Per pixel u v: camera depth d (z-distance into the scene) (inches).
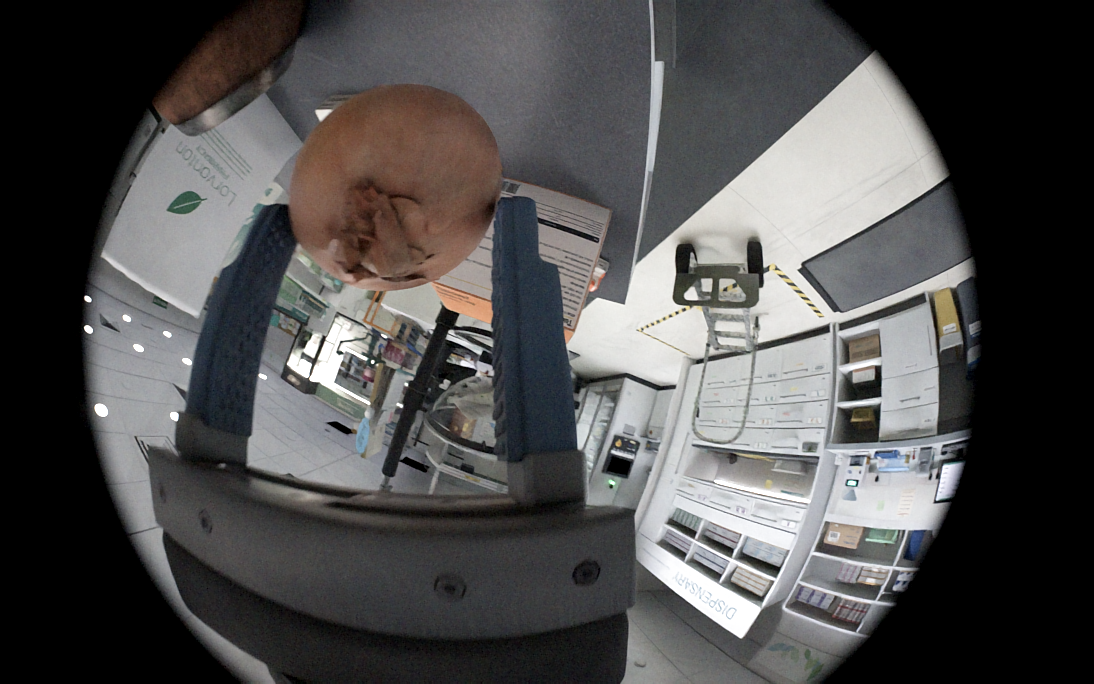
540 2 2.96
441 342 28.04
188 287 5.60
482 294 8.05
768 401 68.98
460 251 3.47
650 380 181.62
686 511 84.34
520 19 3.49
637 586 95.72
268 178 7.90
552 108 5.95
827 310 49.42
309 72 4.70
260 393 146.19
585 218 8.83
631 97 4.87
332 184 2.01
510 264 2.73
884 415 26.51
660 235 60.62
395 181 2.23
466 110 2.52
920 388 16.31
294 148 8.46
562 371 2.40
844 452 37.80
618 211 8.97
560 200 8.98
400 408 149.62
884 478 25.40
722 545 66.07
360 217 2.18
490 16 3.47
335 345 153.01
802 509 40.15
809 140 20.91
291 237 2.86
